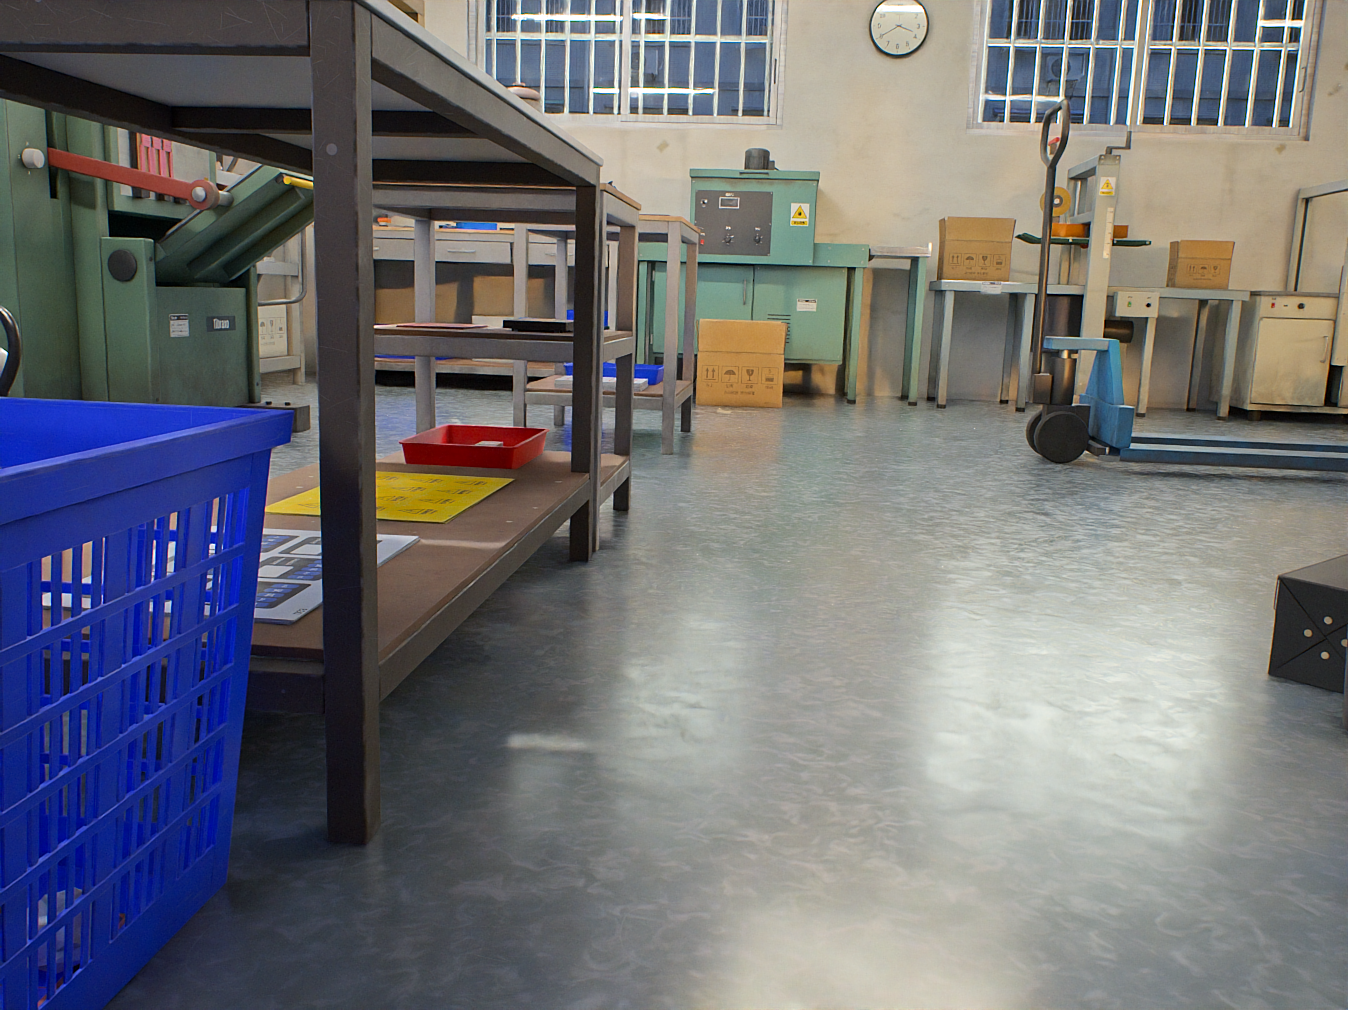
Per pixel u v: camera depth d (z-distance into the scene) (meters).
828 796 1.235
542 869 1.058
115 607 0.772
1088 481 3.556
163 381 3.534
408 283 6.695
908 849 1.121
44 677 1.095
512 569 1.626
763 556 2.369
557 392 3.873
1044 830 1.172
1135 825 1.191
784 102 6.303
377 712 1.101
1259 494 3.417
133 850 0.846
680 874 1.058
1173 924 1.001
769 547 2.457
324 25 0.961
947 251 5.864
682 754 1.334
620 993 0.875
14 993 0.722
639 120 6.455
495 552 1.534
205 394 3.792
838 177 6.343
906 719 1.471
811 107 6.293
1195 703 1.569
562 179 2.141
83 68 1.325
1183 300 6.271
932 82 6.207
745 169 6.036
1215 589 2.221
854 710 1.497
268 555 1.451
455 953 0.920
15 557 0.662
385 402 5.199
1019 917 1.004
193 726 0.912
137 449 0.751
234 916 0.962
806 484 3.310
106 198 3.393
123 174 3.235
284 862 1.054
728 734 1.400
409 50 1.094
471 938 0.942
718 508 2.887
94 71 1.342
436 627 1.278
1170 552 2.549
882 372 6.506
